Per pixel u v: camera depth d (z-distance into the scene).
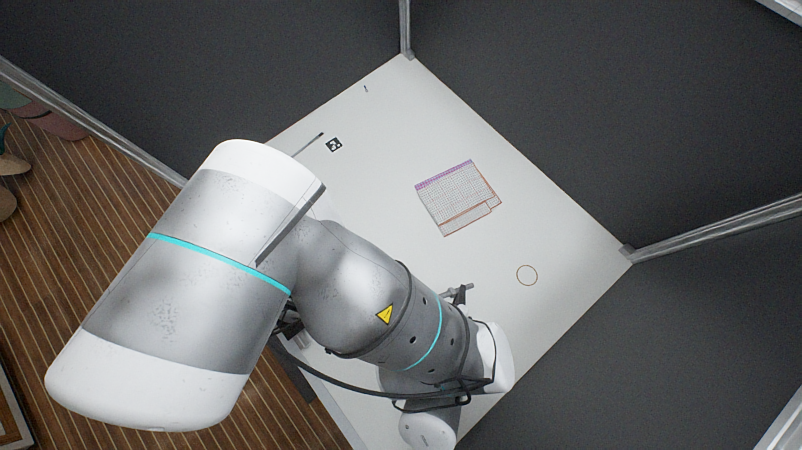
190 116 0.866
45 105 0.625
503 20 0.807
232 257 0.186
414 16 1.075
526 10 0.740
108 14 0.610
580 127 0.830
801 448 0.250
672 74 0.593
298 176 0.220
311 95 1.097
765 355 0.377
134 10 0.630
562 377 0.698
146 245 0.185
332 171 1.080
